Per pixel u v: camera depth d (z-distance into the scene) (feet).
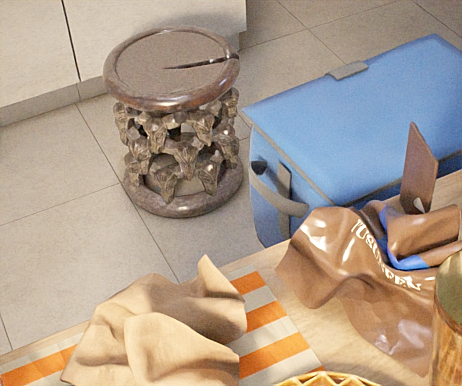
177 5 8.105
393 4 9.744
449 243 2.558
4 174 7.774
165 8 8.062
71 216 7.301
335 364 2.496
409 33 9.256
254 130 3.517
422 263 2.546
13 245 7.067
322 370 2.479
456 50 3.786
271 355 2.530
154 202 7.183
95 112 8.431
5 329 6.393
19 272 6.830
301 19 9.584
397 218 2.617
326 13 9.658
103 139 8.095
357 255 2.734
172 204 7.135
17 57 7.641
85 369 2.410
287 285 2.739
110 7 7.763
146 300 2.502
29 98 8.270
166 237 7.052
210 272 2.538
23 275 6.802
